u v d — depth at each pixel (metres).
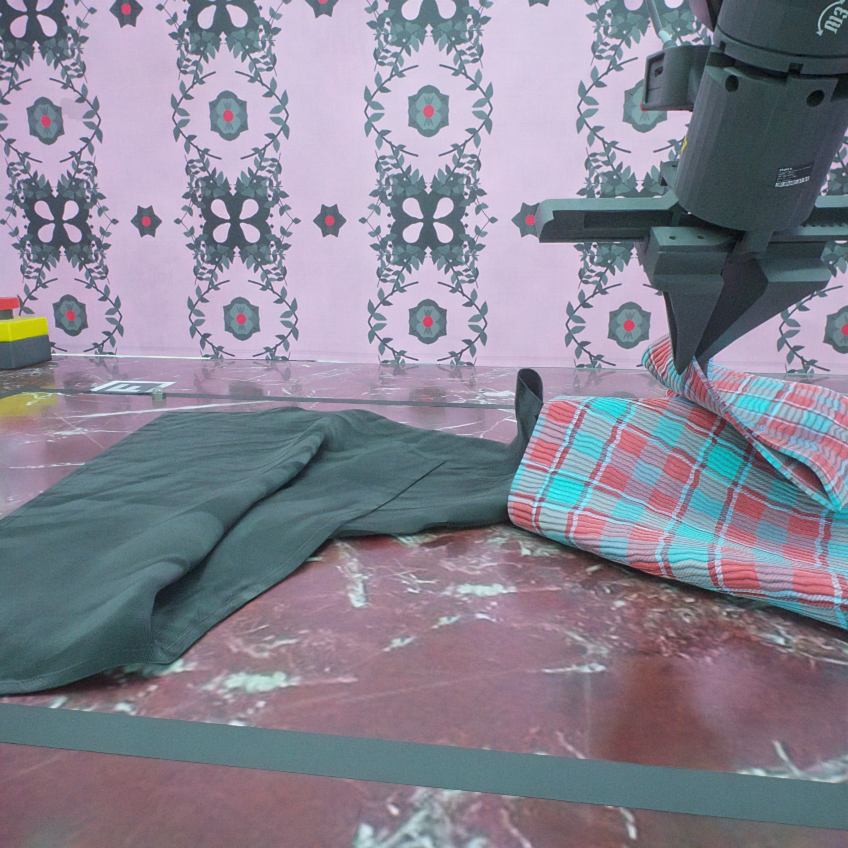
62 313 0.915
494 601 0.294
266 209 0.841
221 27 0.793
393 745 0.210
